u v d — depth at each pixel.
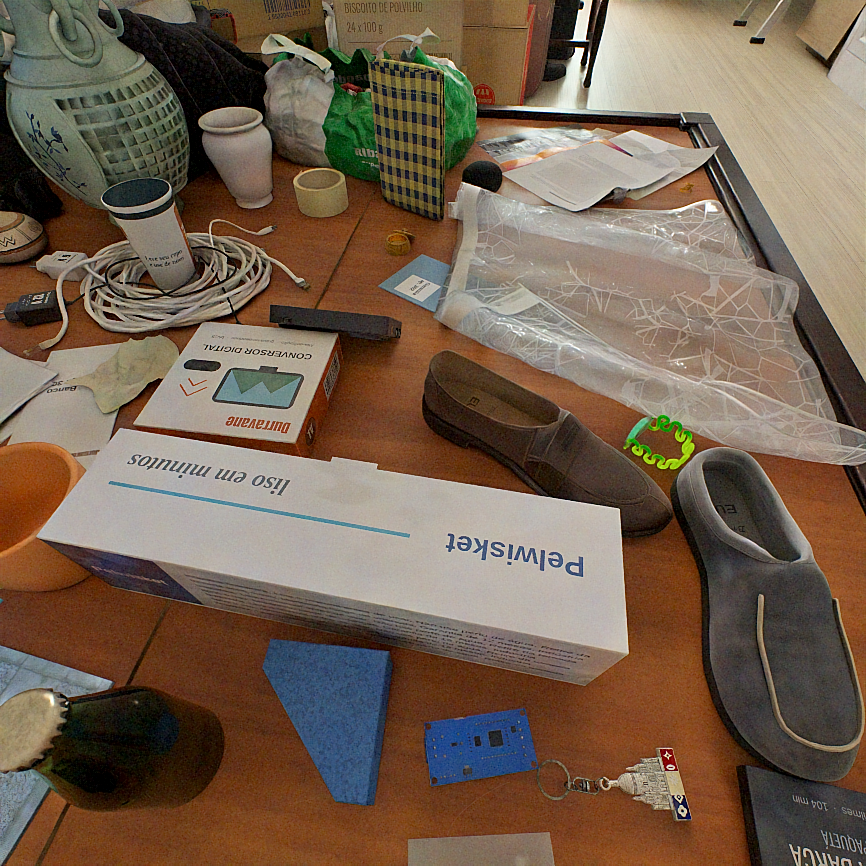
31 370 0.604
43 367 0.613
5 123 0.857
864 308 1.190
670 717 0.369
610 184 0.923
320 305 0.699
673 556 0.452
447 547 0.343
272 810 0.335
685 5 3.347
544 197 0.904
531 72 2.016
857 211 1.498
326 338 0.572
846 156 1.755
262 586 0.338
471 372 0.531
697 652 0.398
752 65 2.460
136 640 0.407
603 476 0.457
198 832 0.328
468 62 1.659
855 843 0.312
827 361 0.591
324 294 0.716
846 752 0.315
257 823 0.331
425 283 0.729
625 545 0.459
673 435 0.543
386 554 0.340
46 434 0.544
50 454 0.420
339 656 0.354
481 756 0.341
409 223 0.847
